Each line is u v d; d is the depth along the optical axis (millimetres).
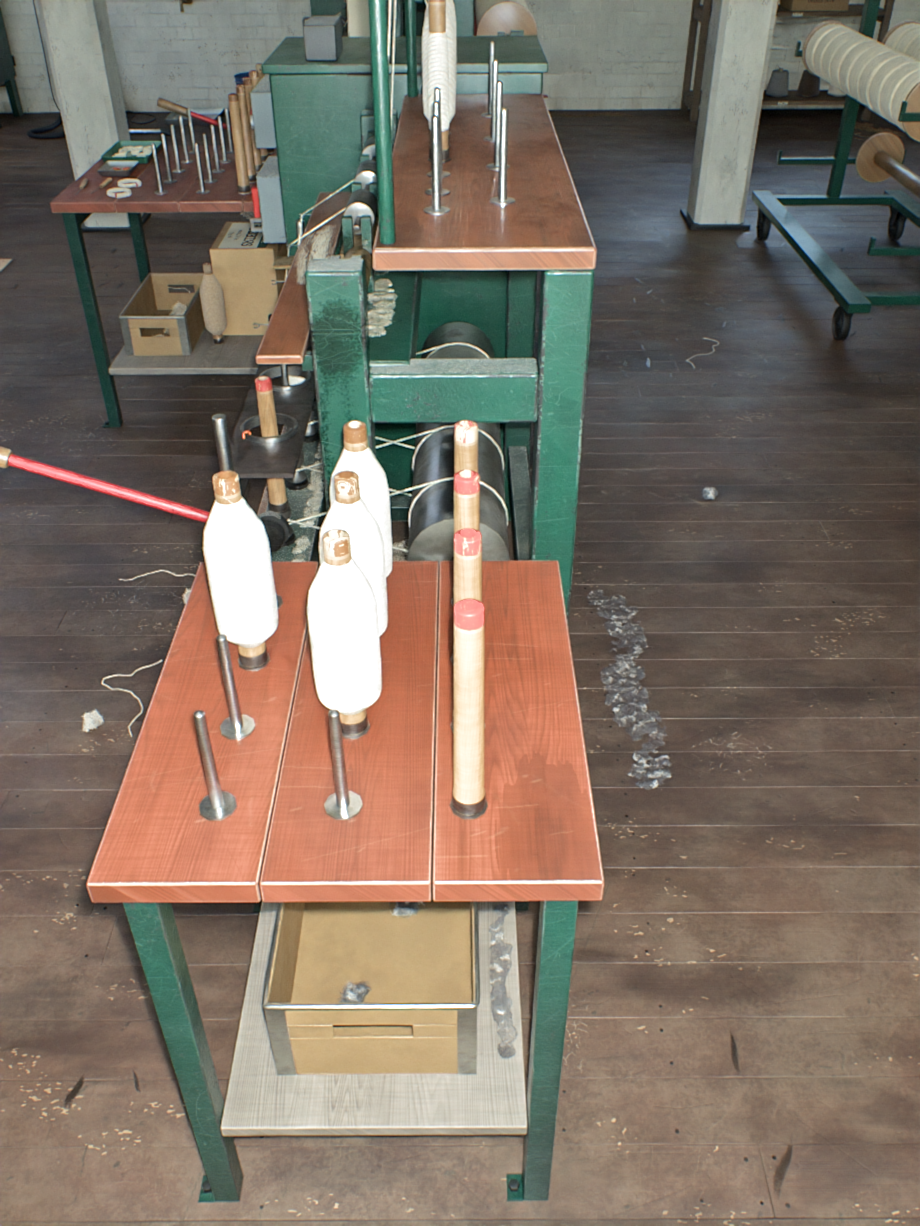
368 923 1556
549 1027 1179
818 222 5113
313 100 2297
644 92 7235
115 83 4780
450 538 1790
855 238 4904
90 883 999
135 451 3209
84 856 1923
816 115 7116
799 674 2335
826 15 6607
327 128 2332
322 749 1145
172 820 1063
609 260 4660
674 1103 1542
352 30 3361
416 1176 1459
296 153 2363
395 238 1428
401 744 1151
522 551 2324
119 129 4833
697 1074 1578
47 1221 1415
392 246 1417
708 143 4816
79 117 4737
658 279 4454
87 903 1838
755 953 1749
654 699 2269
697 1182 1450
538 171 1738
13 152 6353
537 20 6971
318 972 1489
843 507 2921
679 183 5708
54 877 1885
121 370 3224
